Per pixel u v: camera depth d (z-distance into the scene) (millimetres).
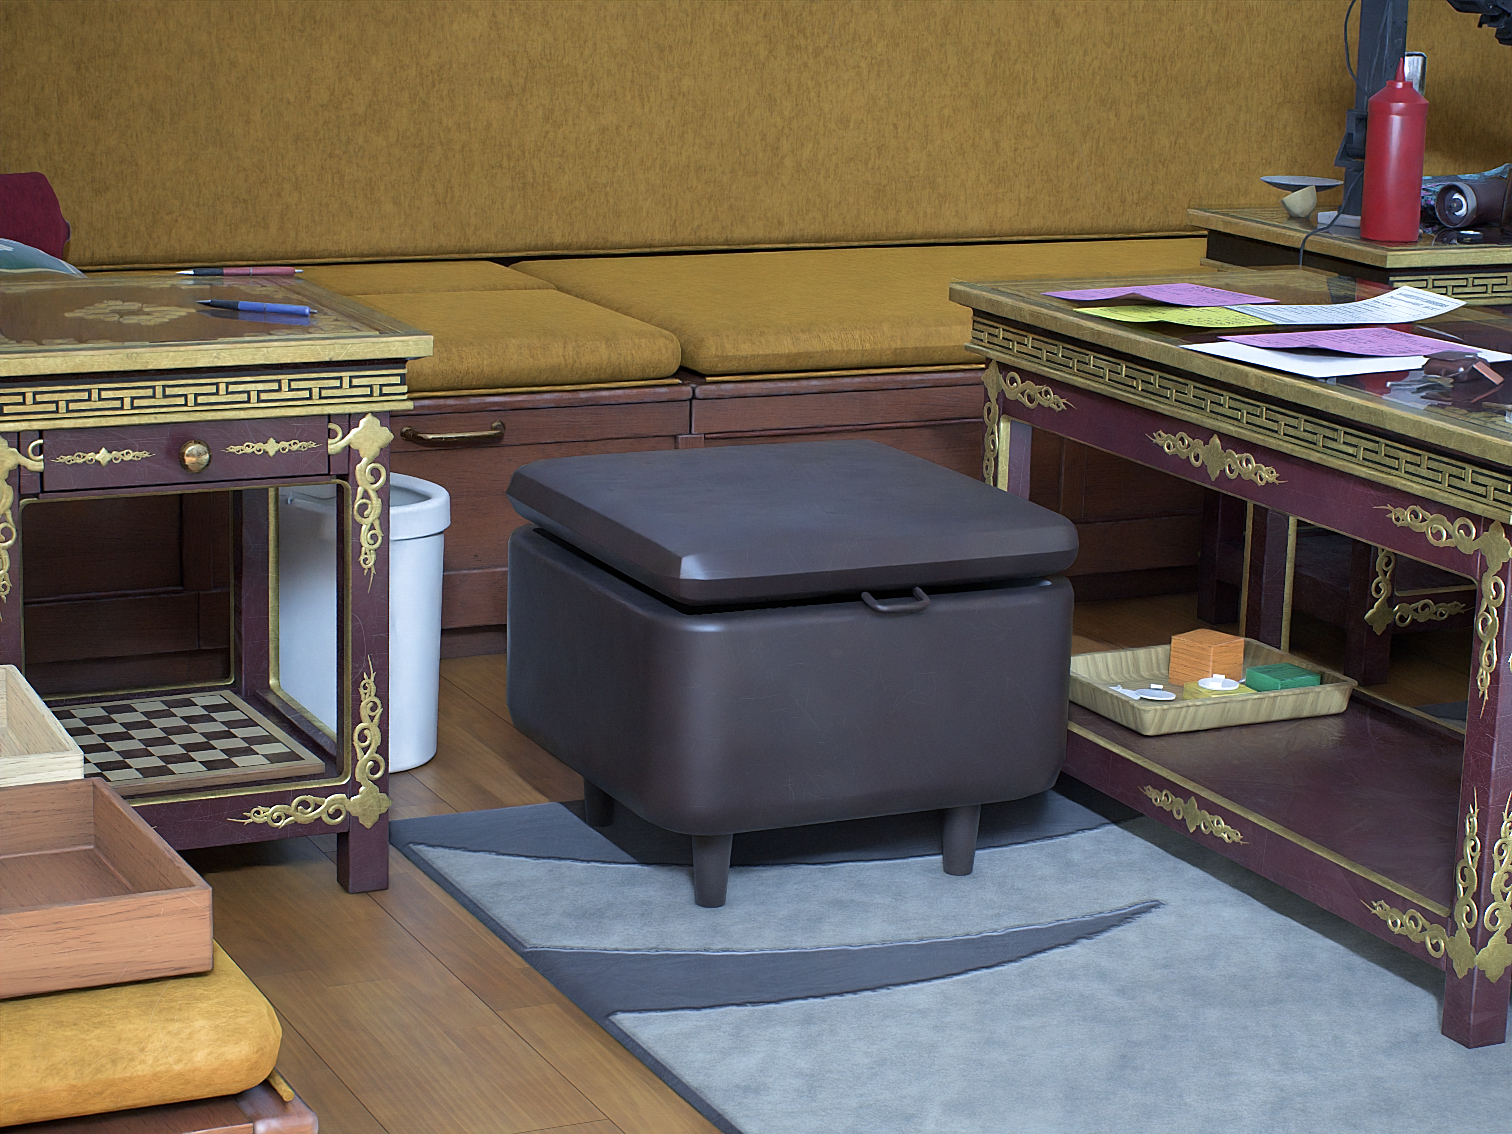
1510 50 5771
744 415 4456
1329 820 3385
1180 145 5508
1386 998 3180
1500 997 3054
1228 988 3196
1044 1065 2981
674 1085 2922
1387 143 4244
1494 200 4452
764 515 3325
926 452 4608
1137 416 3503
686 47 5068
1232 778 3527
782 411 4481
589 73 5006
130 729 3543
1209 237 4623
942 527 3340
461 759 3925
